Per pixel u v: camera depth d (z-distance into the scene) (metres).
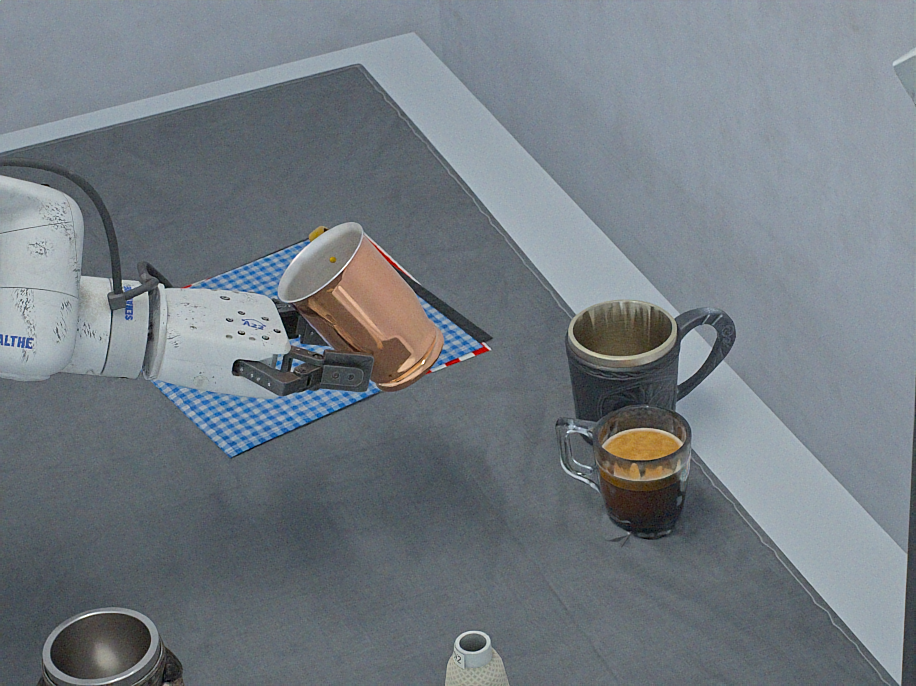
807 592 1.844
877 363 2.120
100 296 1.768
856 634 1.801
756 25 2.159
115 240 1.731
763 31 2.149
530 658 1.803
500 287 2.244
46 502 2.012
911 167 1.963
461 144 2.483
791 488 1.957
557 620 1.837
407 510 1.967
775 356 2.322
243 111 2.577
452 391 2.106
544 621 1.838
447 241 2.320
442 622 1.845
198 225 2.380
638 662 1.791
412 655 1.816
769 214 2.245
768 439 2.015
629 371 1.952
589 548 1.907
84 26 2.804
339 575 1.902
